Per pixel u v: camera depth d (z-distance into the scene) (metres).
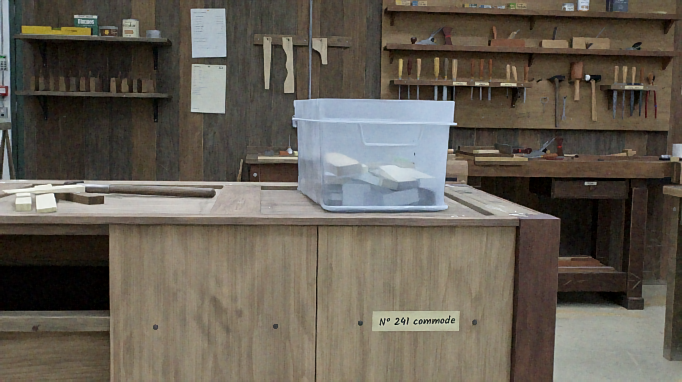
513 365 1.197
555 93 5.099
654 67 5.185
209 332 1.157
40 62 4.859
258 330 1.163
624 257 4.711
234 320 1.159
